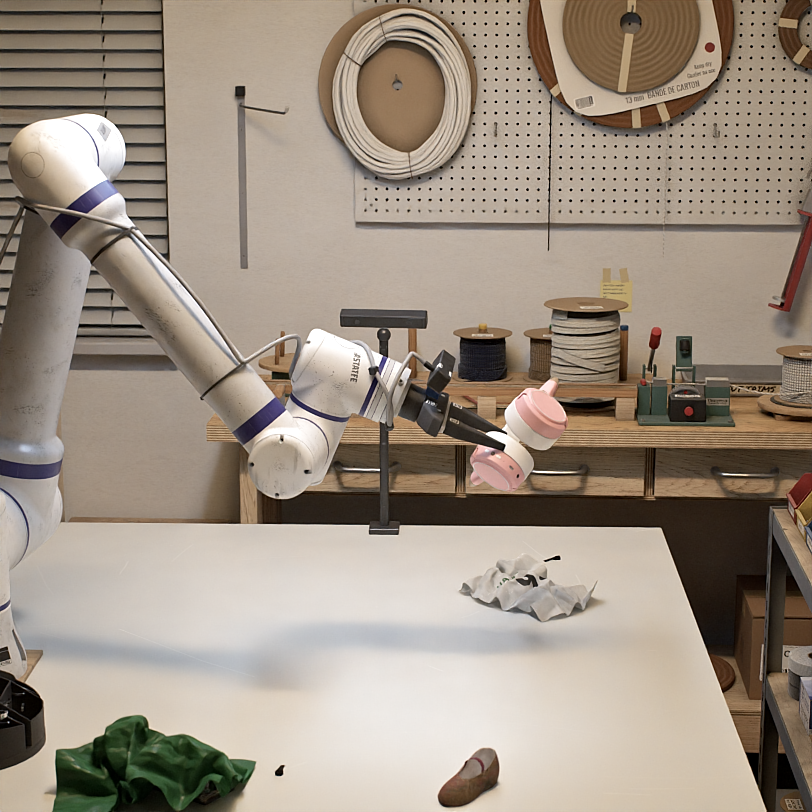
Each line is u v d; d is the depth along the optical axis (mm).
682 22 4197
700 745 2637
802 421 3989
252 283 4446
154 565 3478
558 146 4311
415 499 4538
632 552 3562
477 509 4535
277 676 2906
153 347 4442
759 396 4230
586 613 3206
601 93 4247
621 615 3196
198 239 4430
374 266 4421
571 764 2571
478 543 3621
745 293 4386
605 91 4245
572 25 4212
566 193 4333
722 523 4508
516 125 4306
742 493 3986
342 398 2857
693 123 4304
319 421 2857
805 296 4379
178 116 4371
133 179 4434
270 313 4459
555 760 2584
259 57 4331
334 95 4271
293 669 2936
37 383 2930
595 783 2508
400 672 2923
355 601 3270
